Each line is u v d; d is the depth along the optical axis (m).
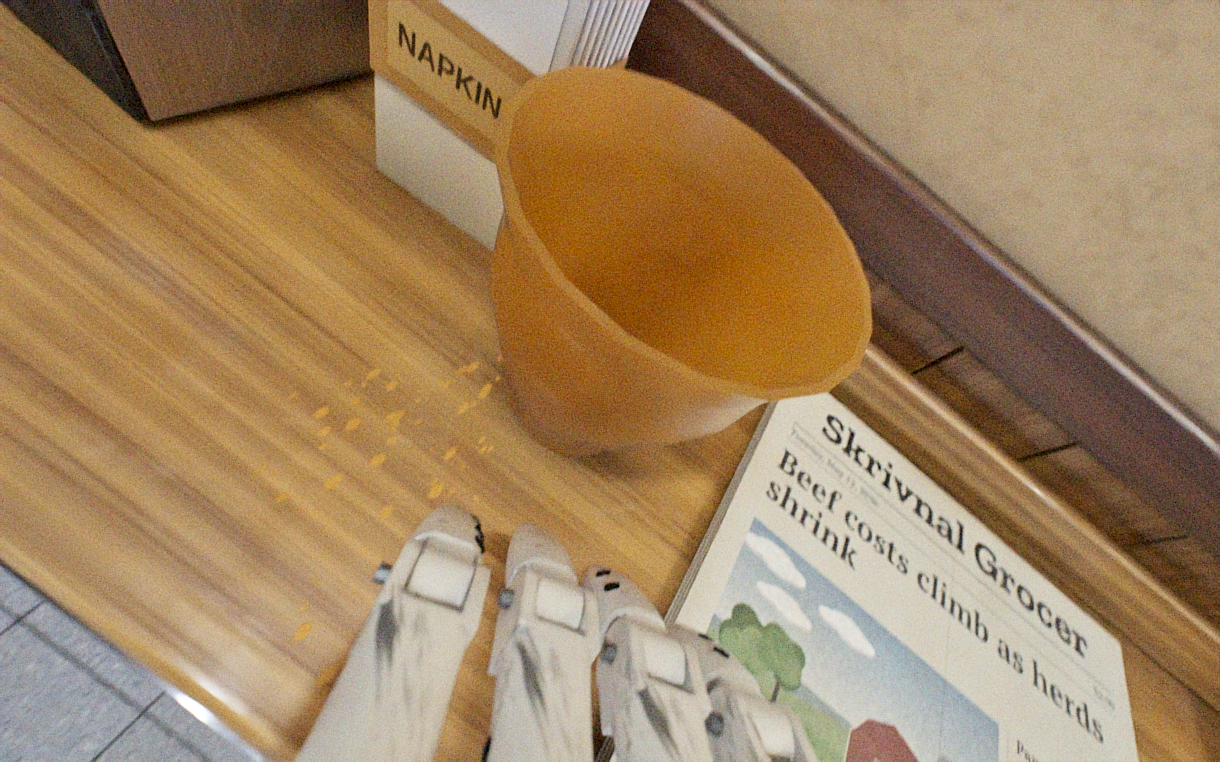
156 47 0.191
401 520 0.178
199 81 0.211
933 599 0.258
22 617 0.803
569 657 0.067
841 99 0.231
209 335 0.181
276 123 0.239
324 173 0.236
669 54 0.244
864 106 0.229
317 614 0.155
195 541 0.151
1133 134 0.191
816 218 0.168
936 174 0.232
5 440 0.144
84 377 0.159
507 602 0.078
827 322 0.152
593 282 0.220
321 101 0.257
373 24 0.191
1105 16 0.175
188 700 0.140
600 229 0.201
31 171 0.182
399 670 0.053
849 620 0.229
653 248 0.209
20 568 0.134
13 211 0.173
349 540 0.168
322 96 0.259
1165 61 0.175
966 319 0.256
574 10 0.157
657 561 0.212
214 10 0.197
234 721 0.137
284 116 0.243
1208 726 0.320
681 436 0.142
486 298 0.241
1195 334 0.222
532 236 0.101
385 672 0.052
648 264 0.214
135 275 0.180
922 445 0.307
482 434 0.207
